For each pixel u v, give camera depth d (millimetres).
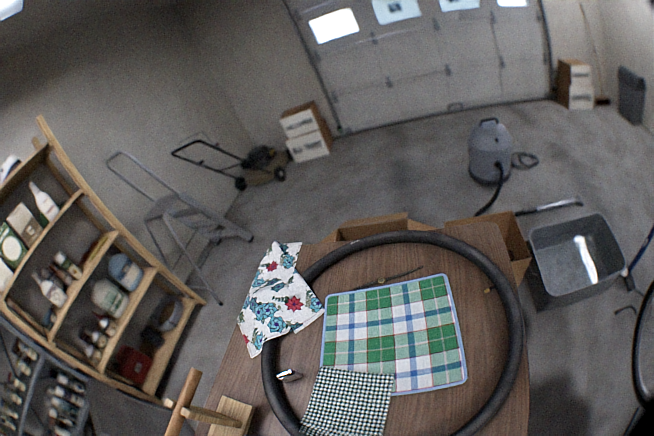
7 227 663
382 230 1356
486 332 389
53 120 1151
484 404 267
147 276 1474
